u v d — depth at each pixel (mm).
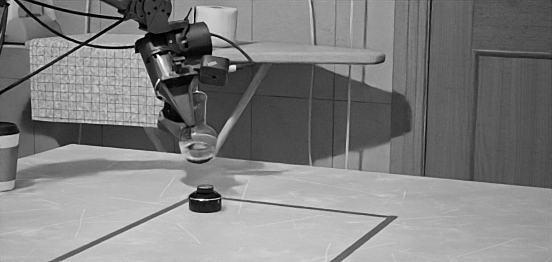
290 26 2861
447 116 2735
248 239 1379
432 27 2715
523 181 2692
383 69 2777
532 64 2639
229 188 1686
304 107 2880
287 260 1284
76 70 2699
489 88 2690
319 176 1791
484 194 1668
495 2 2644
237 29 2923
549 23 2601
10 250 1311
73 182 1715
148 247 1334
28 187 1673
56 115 2744
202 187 1525
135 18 1650
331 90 2843
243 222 1468
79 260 1272
